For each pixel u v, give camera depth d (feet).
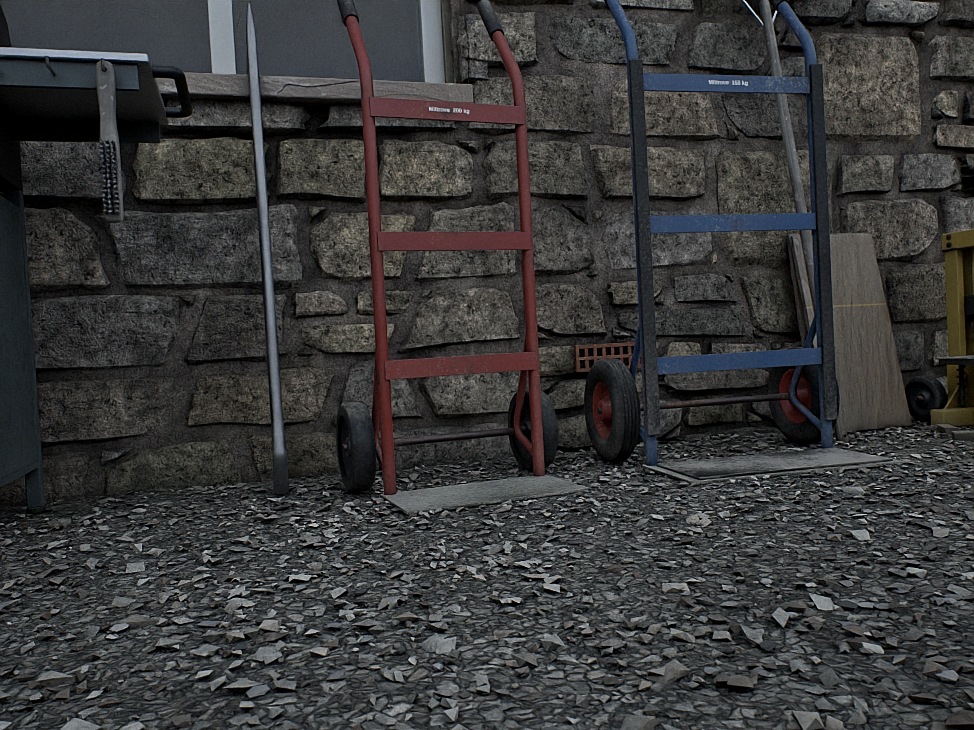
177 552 4.361
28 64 4.512
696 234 7.744
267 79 6.462
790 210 8.033
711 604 3.019
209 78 6.336
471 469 6.610
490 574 3.586
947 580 3.165
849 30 8.346
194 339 6.450
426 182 6.970
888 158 8.395
